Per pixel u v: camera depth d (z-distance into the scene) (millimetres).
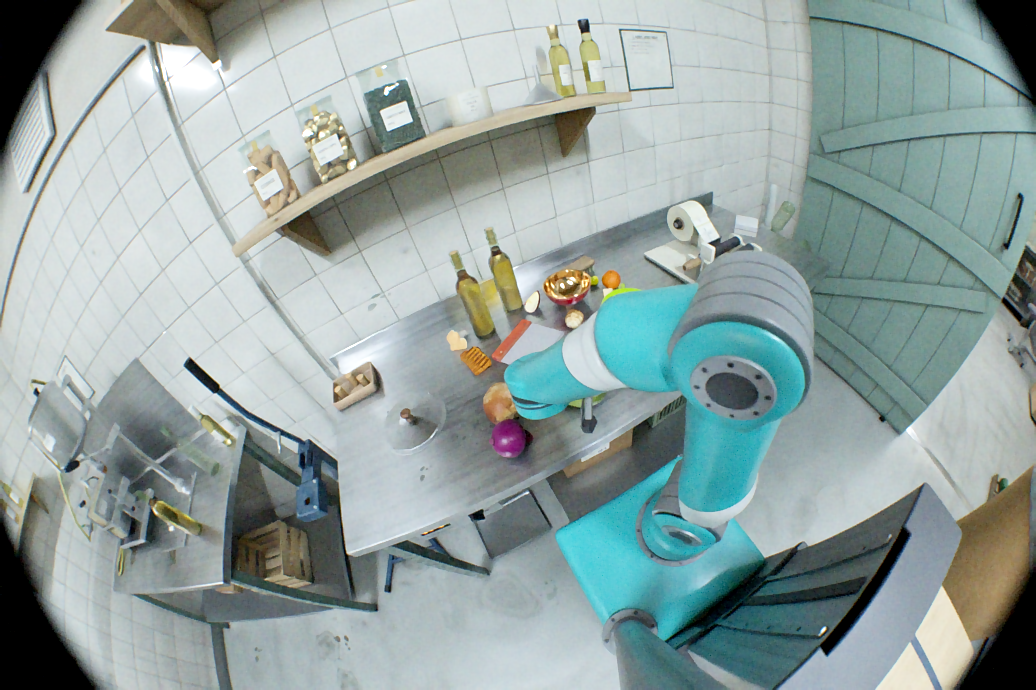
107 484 395
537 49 659
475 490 578
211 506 606
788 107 955
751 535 950
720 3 653
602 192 1025
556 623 916
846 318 1140
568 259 1089
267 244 664
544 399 333
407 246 867
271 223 480
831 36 483
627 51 729
